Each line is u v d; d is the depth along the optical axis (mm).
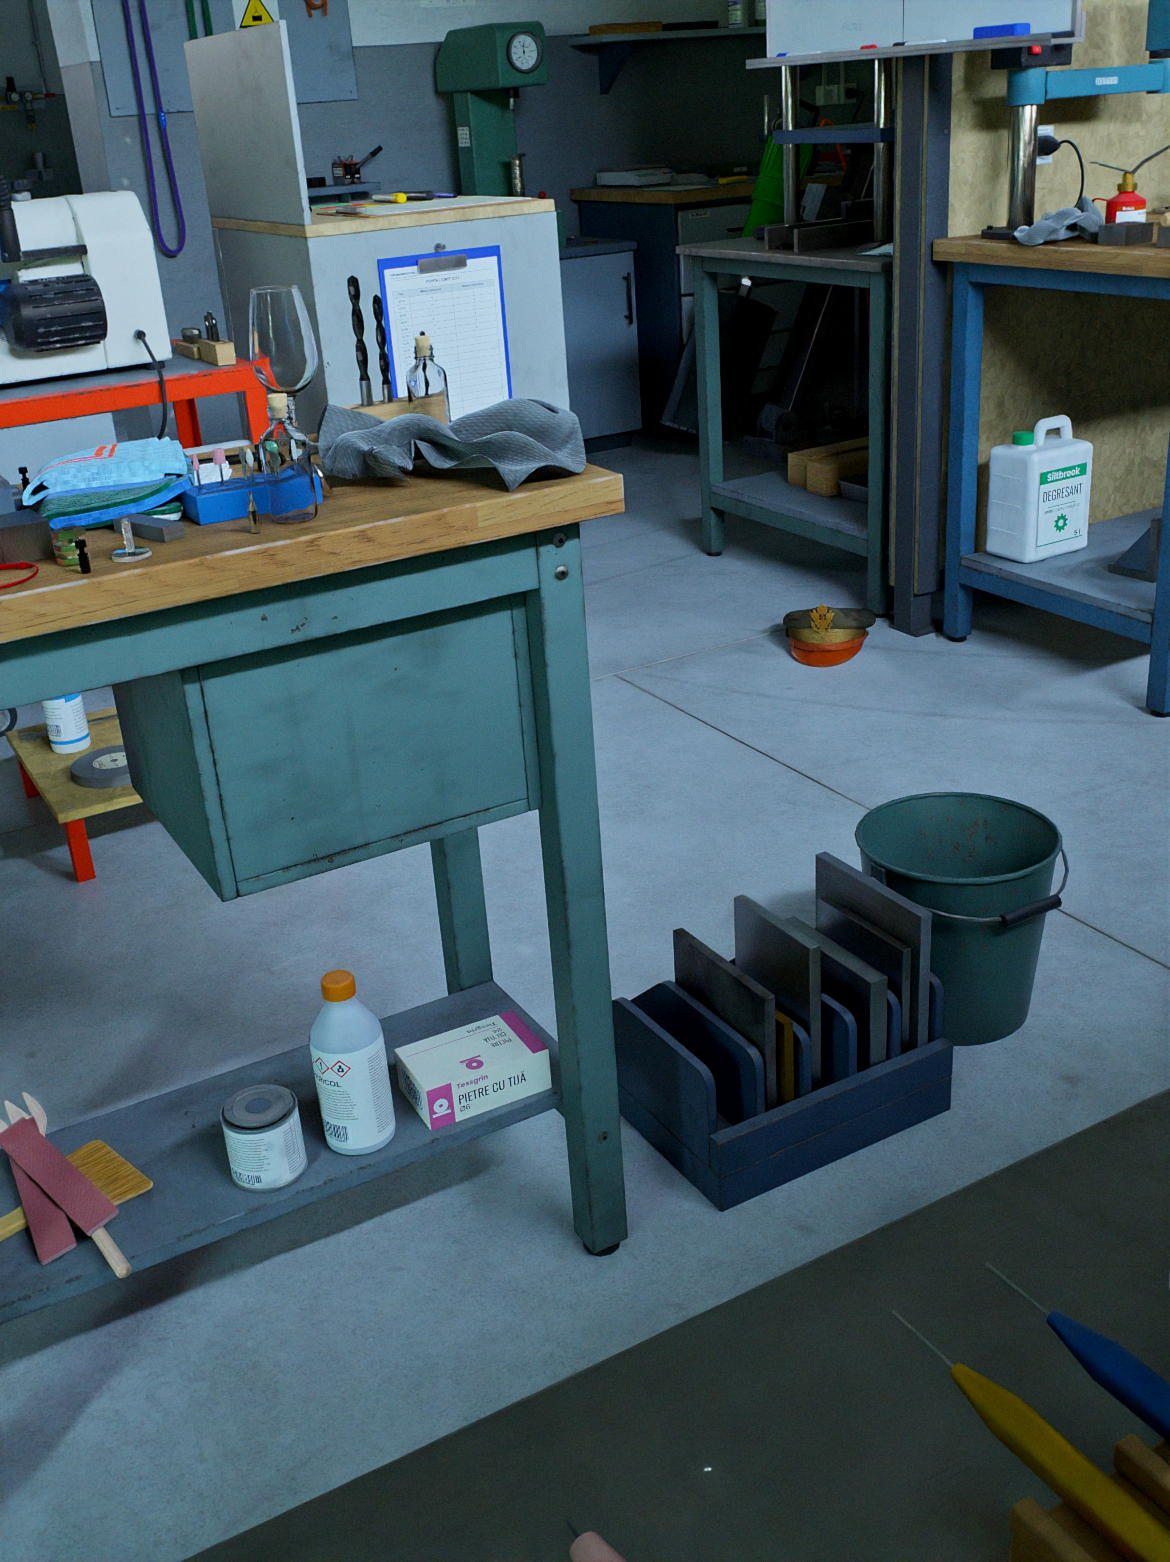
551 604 1381
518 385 2762
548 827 1488
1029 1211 461
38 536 1196
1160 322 3519
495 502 1286
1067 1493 342
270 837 1351
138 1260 1446
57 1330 1640
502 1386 1529
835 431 5364
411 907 2456
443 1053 1627
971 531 3322
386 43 5201
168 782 1422
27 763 2772
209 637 1233
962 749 2881
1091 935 2240
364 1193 1816
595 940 1533
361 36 5153
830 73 6082
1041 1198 466
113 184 4924
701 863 2529
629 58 5647
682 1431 394
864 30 3078
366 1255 1717
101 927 2463
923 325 3184
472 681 1401
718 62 5828
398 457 1321
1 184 2272
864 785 2764
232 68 2594
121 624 1194
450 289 2635
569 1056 1591
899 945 1806
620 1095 1905
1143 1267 436
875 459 3458
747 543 4261
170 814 1453
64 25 4886
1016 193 3012
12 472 2344
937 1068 1847
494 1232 1738
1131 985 2113
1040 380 3395
